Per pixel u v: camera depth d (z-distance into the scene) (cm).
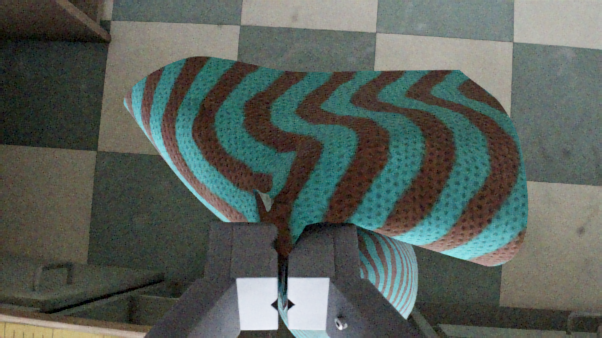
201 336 13.0
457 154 15.6
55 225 157.0
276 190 15.2
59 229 156.9
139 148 156.8
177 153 19.9
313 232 14.6
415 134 15.8
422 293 149.2
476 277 148.6
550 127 149.8
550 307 146.7
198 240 154.1
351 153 15.3
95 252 155.7
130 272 134.0
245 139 18.1
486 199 15.1
